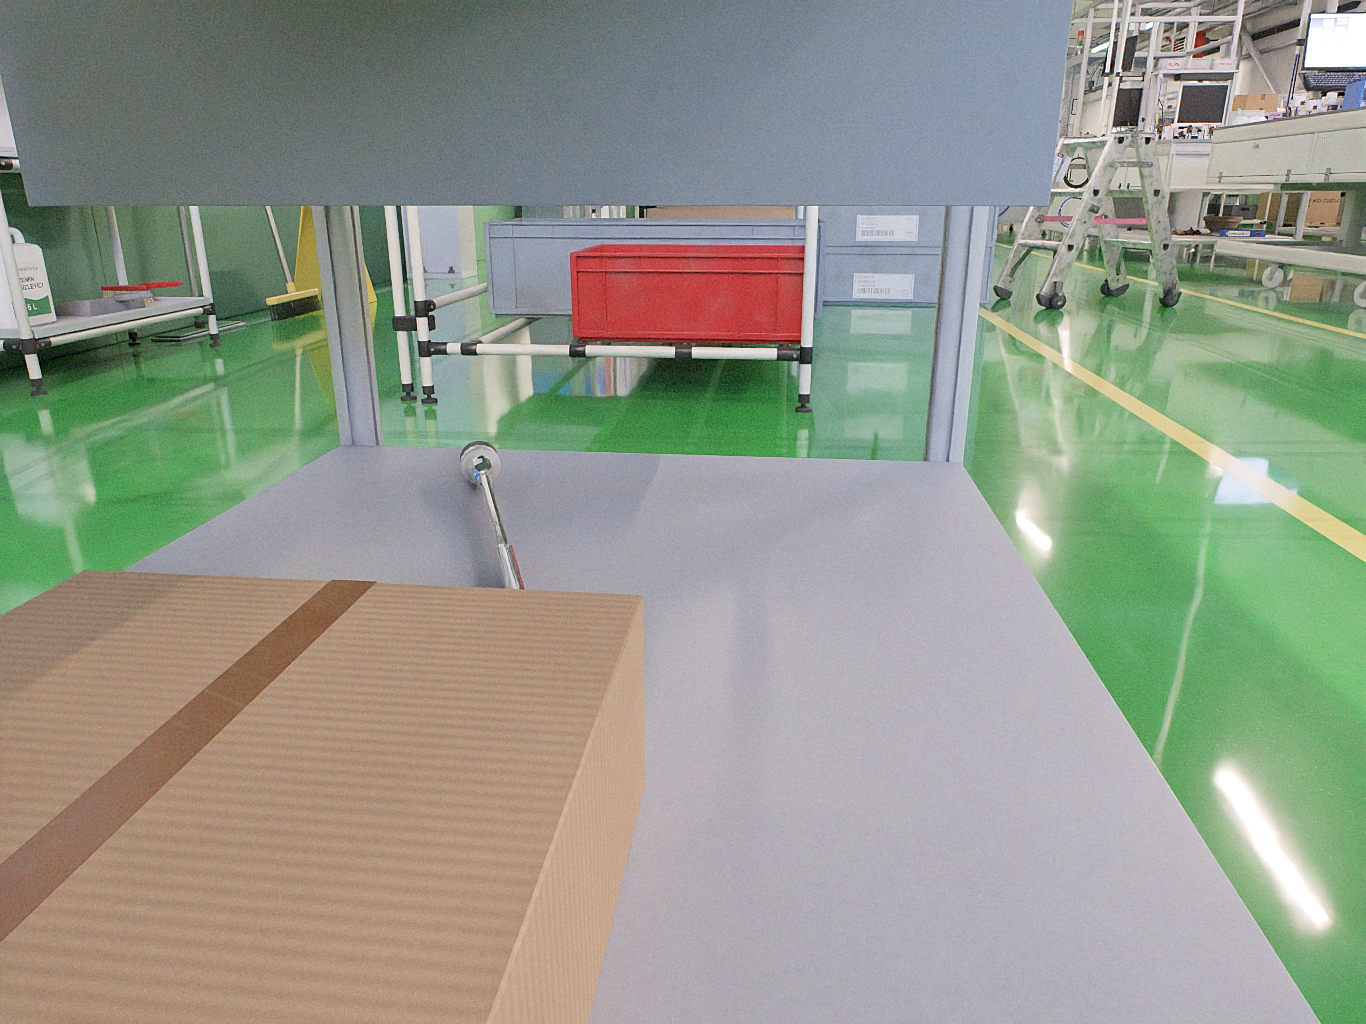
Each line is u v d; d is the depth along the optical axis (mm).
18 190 2885
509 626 425
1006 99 568
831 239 4411
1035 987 366
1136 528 1502
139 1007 226
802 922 399
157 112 626
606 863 378
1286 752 901
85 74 623
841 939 390
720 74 581
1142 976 371
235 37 605
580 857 324
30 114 636
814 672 607
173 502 1630
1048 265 6826
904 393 2504
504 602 449
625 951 384
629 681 423
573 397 2457
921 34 562
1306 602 1231
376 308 4331
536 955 265
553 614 437
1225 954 382
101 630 420
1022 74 563
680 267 2278
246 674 382
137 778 314
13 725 345
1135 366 2891
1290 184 5031
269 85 613
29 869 271
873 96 576
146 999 228
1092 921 399
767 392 2517
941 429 1067
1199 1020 351
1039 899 412
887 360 2991
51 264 3028
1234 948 385
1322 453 1931
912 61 567
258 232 4222
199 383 2643
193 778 314
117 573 483
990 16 555
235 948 244
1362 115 4270
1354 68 5433
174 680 377
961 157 582
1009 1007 357
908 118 578
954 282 1013
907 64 568
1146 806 474
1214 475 1782
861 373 2778
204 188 640
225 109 621
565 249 2727
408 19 590
